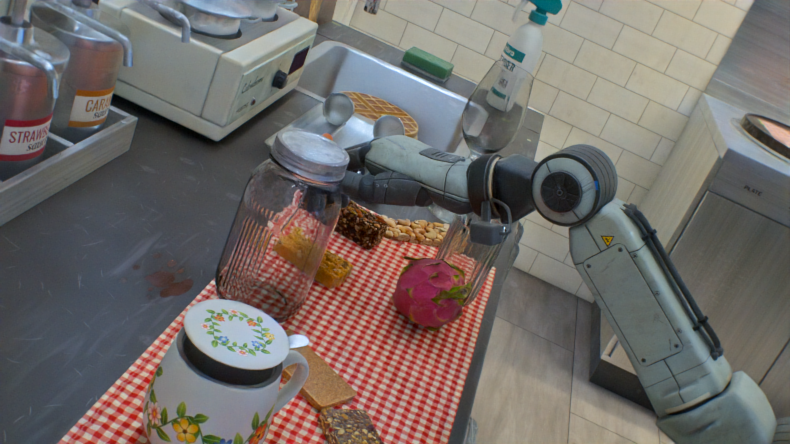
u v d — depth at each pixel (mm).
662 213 2957
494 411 2638
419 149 949
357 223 1115
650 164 3306
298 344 718
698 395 828
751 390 843
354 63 1885
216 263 969
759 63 3092
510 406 2692
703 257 2689
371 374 895
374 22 3362
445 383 930
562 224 867
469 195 908
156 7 968
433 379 928
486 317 1089
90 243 912
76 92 985
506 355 2945
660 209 3011
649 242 857
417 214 1277
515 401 2726
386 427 831
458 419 886
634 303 849
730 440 824
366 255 1110
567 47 3232
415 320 967
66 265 865
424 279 946
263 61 1244
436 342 994
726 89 3136
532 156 1710
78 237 914
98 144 1020
